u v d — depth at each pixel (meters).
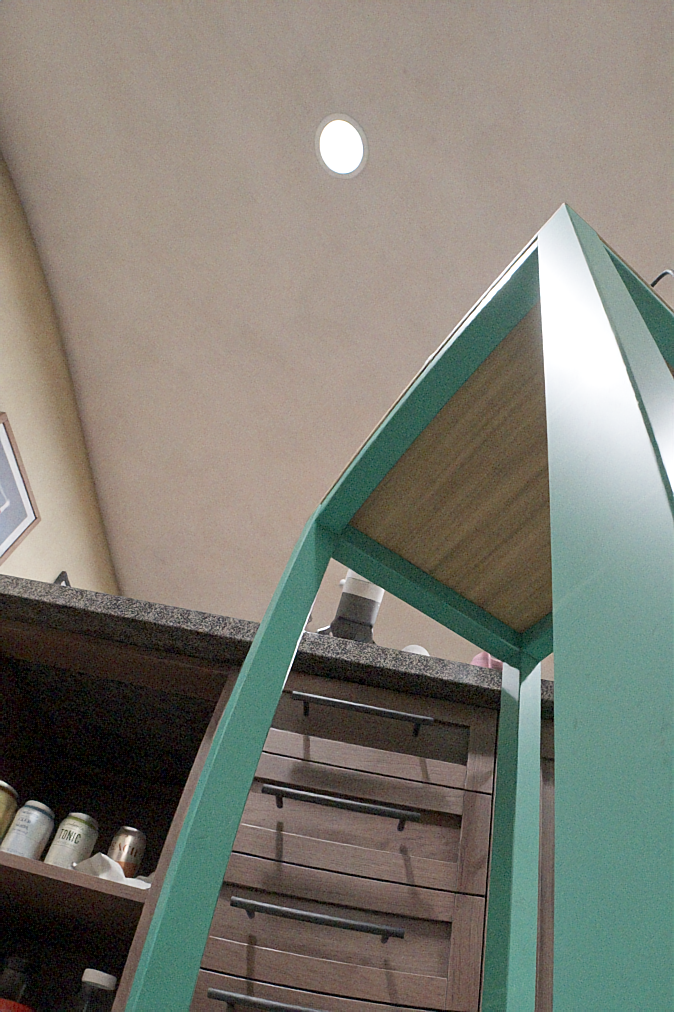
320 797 0.742
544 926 0.757
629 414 0.158
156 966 0.374
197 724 1.046
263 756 0.806
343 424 1.905
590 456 0.165
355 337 1.671
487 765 0.882
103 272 1.495
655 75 1.134
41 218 1.394
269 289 1.551
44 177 1.328
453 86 1.169
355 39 1.120
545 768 0.912
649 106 1.174
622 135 1.219
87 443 1.946
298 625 0.611
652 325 0.501
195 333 1.649
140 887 0.737
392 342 1.682
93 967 1.015
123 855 0.880
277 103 1.204
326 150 1.269
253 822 0.753
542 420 0.624
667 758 0.093
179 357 1.709
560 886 0.099
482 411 0.621
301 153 1.278
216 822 0.458
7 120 1.255
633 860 0.089
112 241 1.433
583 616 0.131
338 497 0.673
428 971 0.689
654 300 0.482
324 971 0.653
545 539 0.747
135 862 0.893
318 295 1.568
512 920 0.608
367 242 1.449
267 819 0.760
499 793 0.729
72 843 0.746
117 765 1.192
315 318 1.623
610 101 1.172
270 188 1.339
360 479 0.653
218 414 1.874
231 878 0.693
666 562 0.116
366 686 0.920
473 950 0.710
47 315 1.551
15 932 0.967
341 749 0.843
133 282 1.519
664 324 0.499
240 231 1.421
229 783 0.482
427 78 1.161
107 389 1.785
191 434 1.931
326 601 2.530
